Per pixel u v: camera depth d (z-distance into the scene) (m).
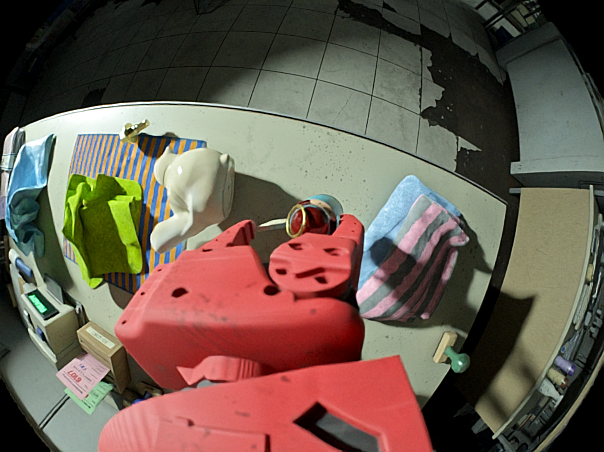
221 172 0.209
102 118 0.236
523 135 0.971
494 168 1.169
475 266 0.287
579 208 0.455
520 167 1.026
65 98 0.941
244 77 1.060
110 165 0.248
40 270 0.261
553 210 0.712
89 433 0.162
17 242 0.174
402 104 1.105
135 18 0.885
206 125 0.250
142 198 0.257
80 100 0.975
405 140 1.134
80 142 0.237
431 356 0.304
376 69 1.073
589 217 0.356
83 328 0.245
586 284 0.340
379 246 0.253
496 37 0.877
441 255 0.246
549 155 0.714
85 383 0.170
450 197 0.272
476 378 1.026
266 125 0.254
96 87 0.978
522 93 0.854
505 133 1.135
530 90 0.740
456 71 1.075
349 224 0.107
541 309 0.688
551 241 0.717
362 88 1.089
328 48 1.047
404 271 0.230
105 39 0.884
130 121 0.242
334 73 1.073
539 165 0.816
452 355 0.259
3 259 0.223
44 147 0.207
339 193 0.267
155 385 0.298
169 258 0.268
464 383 1.120
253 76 1.062
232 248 0.063
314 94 1.089
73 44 0.781
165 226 0.219
